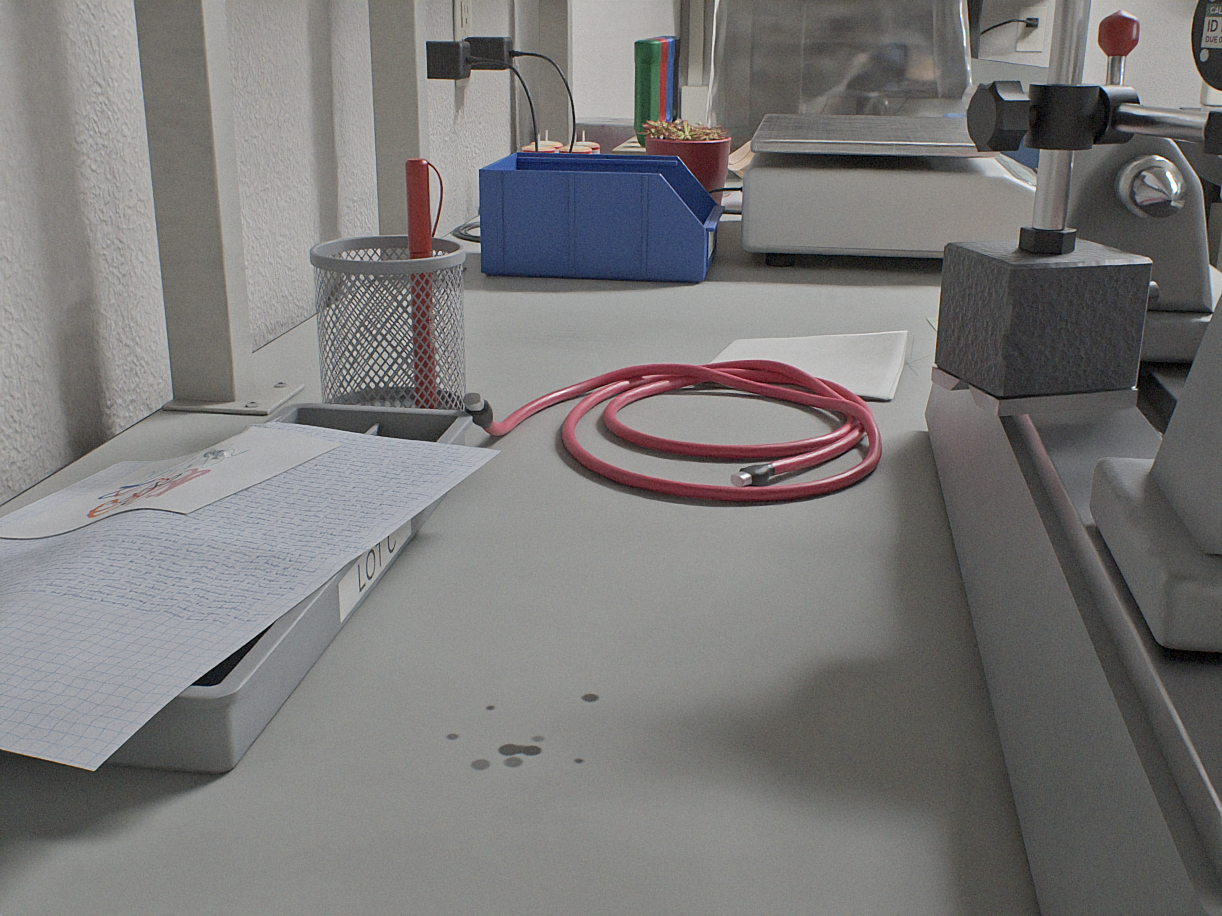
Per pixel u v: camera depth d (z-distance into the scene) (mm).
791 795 402
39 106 700
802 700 457
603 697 458
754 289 1111
